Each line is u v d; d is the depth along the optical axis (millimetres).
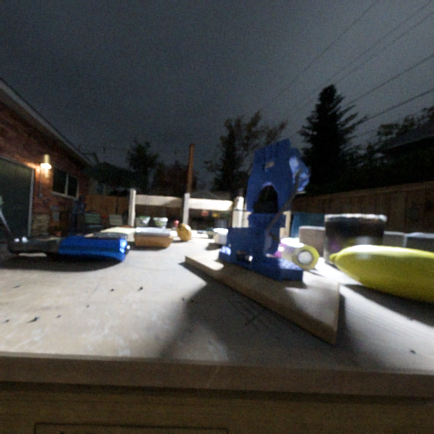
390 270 144
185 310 103
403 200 2007
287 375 67
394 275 141
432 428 79
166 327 86
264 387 67
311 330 88
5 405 73
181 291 130
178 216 5632
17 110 2526
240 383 67
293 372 67
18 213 2843
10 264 164
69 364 64
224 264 188
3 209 2549
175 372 66
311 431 77
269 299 110
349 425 78
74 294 113
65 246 180
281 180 196
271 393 79
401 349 82
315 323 87
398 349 82
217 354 71
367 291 159
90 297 111
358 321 105
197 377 66
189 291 131
